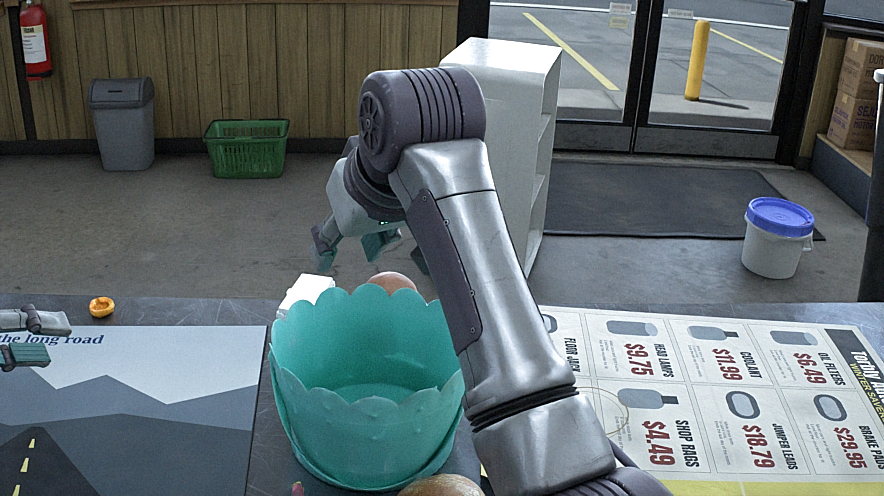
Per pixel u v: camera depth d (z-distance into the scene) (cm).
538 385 42.3
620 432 77.2
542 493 39.9
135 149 387.8
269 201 363.7
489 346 43.8
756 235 310.1
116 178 385.0
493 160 270.0
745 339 93.0
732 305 101.3
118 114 376.9
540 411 41.2
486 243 46.0
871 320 98.3
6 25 377.5
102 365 84.4
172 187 375.9
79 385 80.9
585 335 93.2
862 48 372.0
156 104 404.5
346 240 330.6
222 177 386.9
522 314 44.6
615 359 88.5
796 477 70.9
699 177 410.8
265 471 71.6
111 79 378.7
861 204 375.7
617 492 39.1
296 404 67.2
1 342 87.0
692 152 436.5
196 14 381.7
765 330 95.2
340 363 81.9
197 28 385.4
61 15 377.3
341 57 396.4
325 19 386.2
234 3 378.8
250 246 323.0
